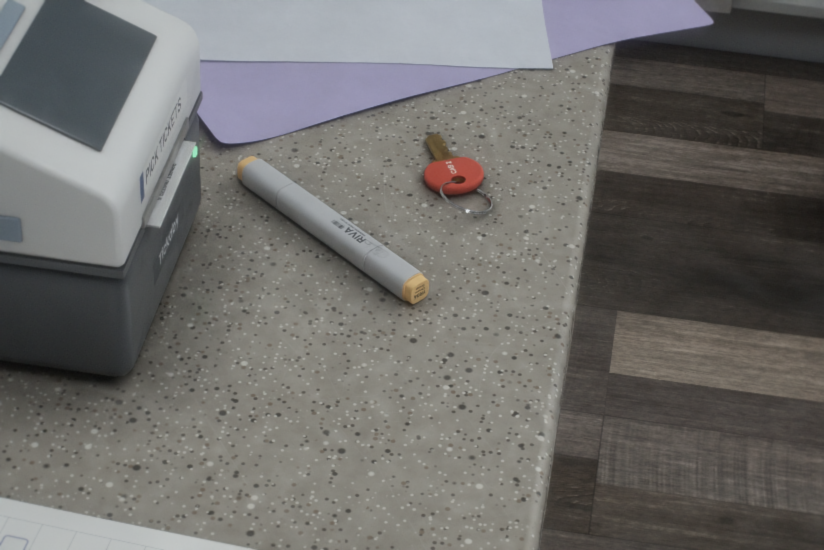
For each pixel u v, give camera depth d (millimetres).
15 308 788
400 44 1015
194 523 755
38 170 742
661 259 2350
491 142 957
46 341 797
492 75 1002
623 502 2036
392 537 754
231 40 1011
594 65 1014
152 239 808
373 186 926
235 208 908
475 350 839
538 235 902
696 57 2697
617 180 2469
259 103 972
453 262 885
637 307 2279
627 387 2173
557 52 1021
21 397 805
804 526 2020
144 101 792
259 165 913
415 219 908
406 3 1043
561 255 892
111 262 765
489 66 1006
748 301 2297
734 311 2281
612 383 2177
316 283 869
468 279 876
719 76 2663
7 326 796
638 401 2156
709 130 2563
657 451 2097
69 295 779
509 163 945
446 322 852
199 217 902
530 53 1018
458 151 950
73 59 788
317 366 827
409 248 891
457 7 1045
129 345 797
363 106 972
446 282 873
